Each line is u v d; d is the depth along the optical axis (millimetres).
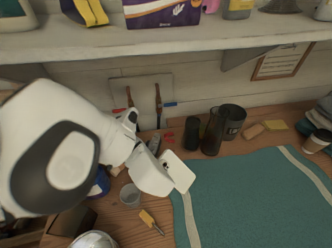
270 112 849
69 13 360
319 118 653
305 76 795
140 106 713
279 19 386
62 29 332
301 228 466
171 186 303
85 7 318
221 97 797
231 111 713
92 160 204
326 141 579
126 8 302
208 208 504
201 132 673
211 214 491
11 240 707
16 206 157
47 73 550
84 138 205
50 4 434
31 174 155
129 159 338
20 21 301
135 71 612
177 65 626
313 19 378
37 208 160
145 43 273
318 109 650
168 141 697
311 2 554
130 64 587
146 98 688
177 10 323
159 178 281
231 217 485
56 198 167
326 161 631
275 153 652
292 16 406
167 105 659
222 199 523
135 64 590
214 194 535
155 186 284
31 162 159
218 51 614
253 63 684
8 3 281
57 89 209
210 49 301
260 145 689
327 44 685
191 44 288
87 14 320
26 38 286
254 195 532
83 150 198
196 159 632
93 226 474
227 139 695
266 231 459
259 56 448
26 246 823
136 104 701
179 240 442
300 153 658
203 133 670
